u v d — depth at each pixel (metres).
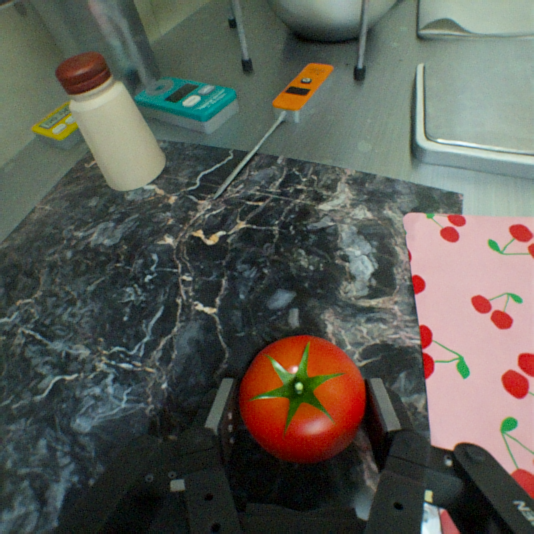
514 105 0.252
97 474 0.159
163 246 0.242
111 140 0.243
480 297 0.183
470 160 0.238
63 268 0.245
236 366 0.184
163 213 0.262
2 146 0.355
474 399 0.153
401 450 0.095
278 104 0.303
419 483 0.078
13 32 0.335
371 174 0.254
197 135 0.321
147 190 0.281
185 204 0.264
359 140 0.282
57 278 0.240
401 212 0.228
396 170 0.255
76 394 0.186
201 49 0.458
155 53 0.479
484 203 0.224
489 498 0.077
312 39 0.414
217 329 0.198
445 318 0.179
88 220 0.272
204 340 0.196
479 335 0.171
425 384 0.162
